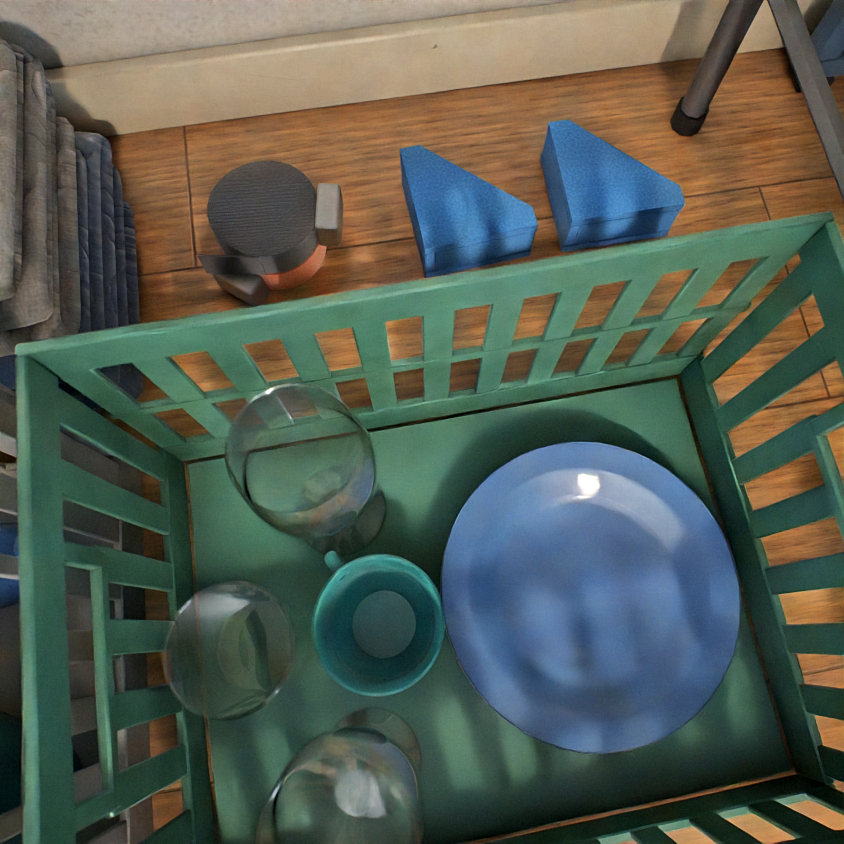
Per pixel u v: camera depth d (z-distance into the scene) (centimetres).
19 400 31.8
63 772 29.3
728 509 50.7
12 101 42.7
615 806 46.6
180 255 58.5
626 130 62.3
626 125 62.4
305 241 53.5
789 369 40.3
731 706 48.4
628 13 58.0
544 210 60.0
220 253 58.5
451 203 54.8
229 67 56.5
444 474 52.8
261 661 49.0
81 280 48.6
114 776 33.7
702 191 60.6
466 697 48.4
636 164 55.9
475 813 46.4
